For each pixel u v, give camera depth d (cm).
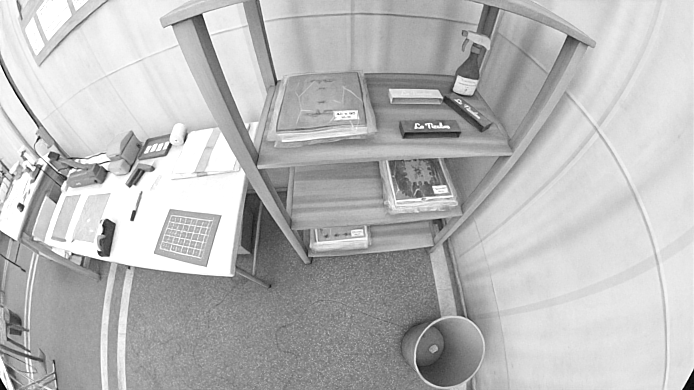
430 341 103.3
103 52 56.2
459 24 70.5
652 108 16.7
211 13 60.9
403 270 127.8
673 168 12.8
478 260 101.0
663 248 14.4
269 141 57.8
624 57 20.8
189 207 69.8
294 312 115.4
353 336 107.7
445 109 64.3
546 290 53.8
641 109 20.1
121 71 67.7
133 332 96.5
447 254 131.7
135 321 101.4
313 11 66.9
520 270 69.2
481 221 99.3
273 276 127.0
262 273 127.9
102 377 66.9
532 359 51.3
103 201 71.3
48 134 65.1
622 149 28.0
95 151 103.1
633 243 23.9
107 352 81.4
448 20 69.6
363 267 129.8
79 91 65.2
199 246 61.7
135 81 74.4
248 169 54.3
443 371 79.9
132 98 81.4
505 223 80.8
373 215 88.3
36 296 79.7
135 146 83.3
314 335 108.2
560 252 50.2
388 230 125.6
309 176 99.3
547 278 54.3
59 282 101.1
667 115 12.7
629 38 16.9
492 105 82.8
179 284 120.8
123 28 52.1
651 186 19.6
